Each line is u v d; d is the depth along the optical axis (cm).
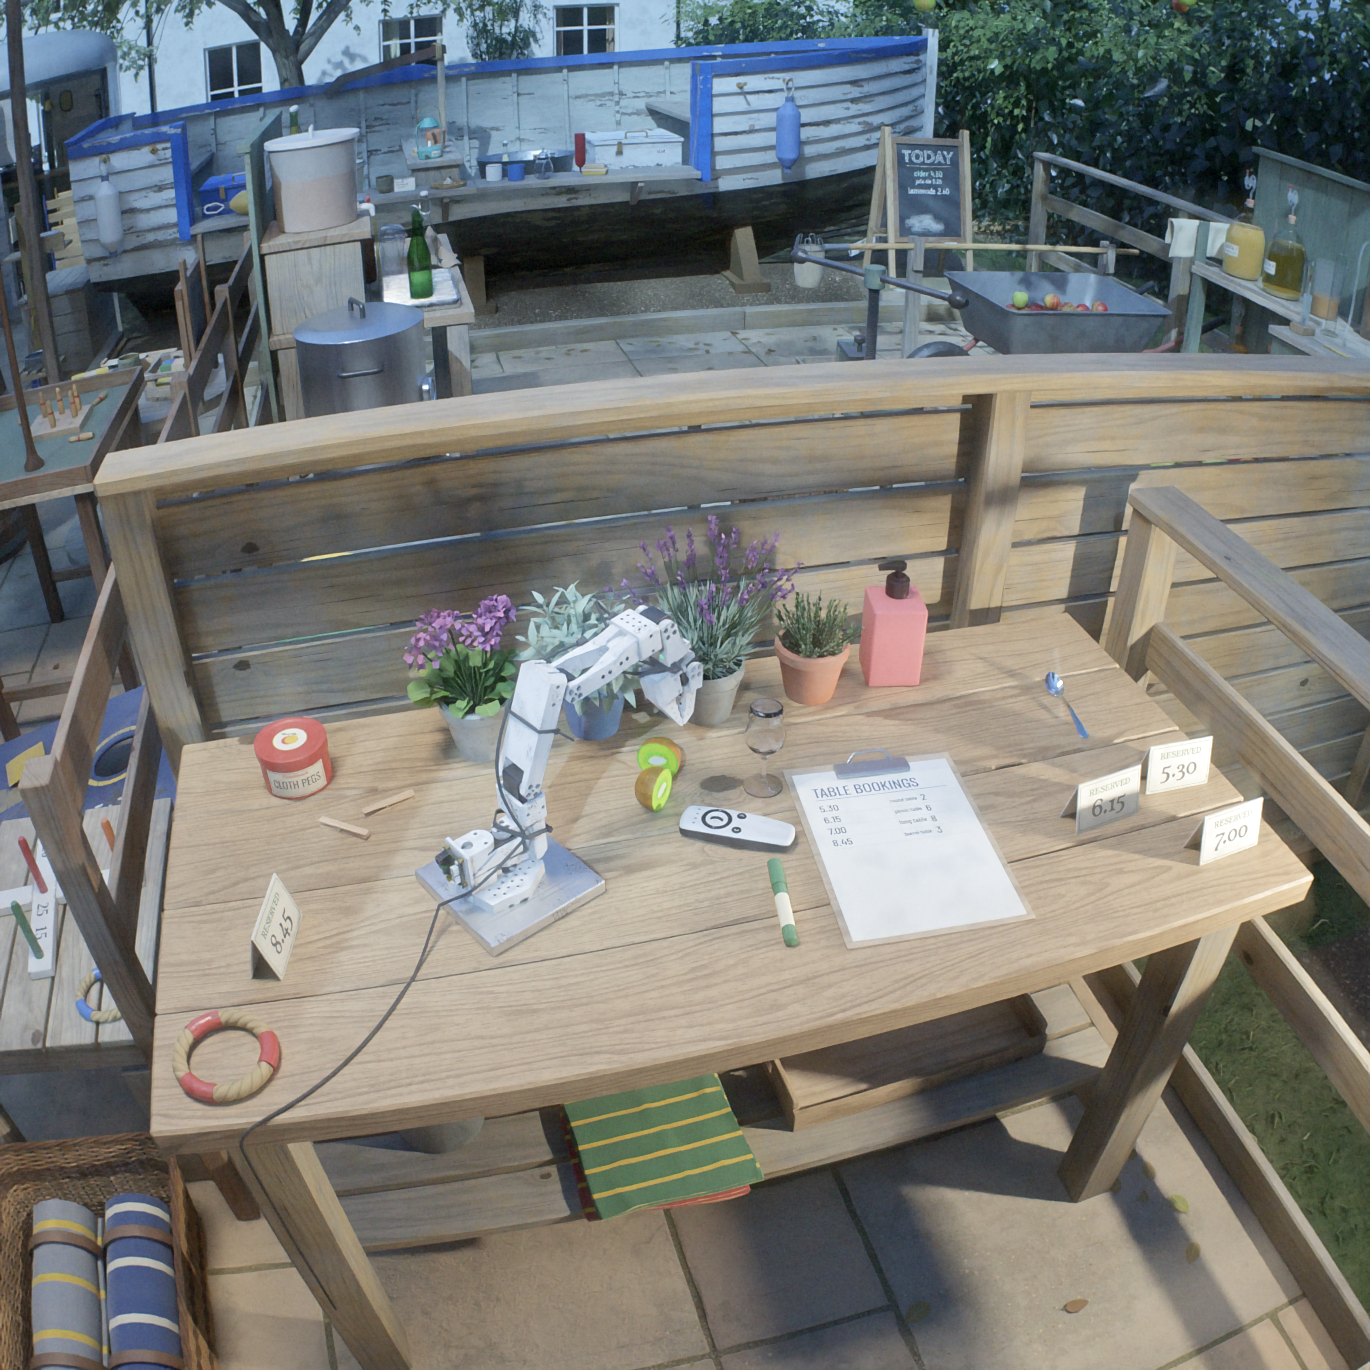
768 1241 173.8
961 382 162.4
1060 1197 178.5
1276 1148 188.2
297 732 145.2
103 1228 157.2
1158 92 638.3
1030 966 121.3
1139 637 189.6
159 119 559.2
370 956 121.7
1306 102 556.1
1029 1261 168.1
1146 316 429.2
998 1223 175.0
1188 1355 149.1
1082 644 176.9
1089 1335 154.7
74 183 444.6
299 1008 114.7
